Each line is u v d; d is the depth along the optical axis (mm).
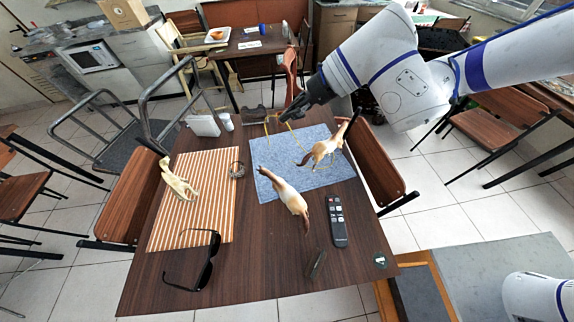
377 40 279
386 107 310
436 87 264
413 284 790
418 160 1526
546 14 168
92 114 2207
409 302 749
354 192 575
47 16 1678
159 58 1841
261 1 1952
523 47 207
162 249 484
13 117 2323
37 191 986
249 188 600
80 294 986
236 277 440
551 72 199
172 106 2204
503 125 1147
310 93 377
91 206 1366
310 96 387
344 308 930
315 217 529
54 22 1736
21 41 1788
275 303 957
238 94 2299
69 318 909
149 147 706
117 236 509
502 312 379
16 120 2263
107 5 1387
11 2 1510
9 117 2333
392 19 261
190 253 478
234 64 2054
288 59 1104
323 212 538
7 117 2338
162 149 877
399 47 268
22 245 1170
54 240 1195
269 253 473
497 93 884
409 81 267
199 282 389
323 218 526
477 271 437
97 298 976
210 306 403
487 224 1157
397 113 293
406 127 290
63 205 1378
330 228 502
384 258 452
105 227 483
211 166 662
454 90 266
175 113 2106
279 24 1790
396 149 1613
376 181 631
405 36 265
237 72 2142
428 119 266
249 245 487
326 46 2145
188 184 563
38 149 1071
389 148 1624
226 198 578
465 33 1874
